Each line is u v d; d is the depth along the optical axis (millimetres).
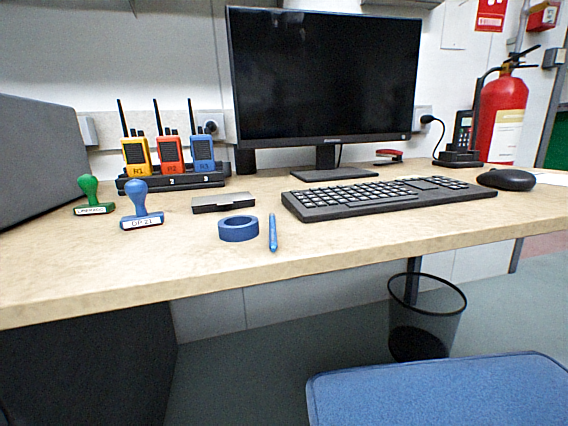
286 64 638
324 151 770
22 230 390
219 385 910
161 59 804
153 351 753
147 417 658
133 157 606
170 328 954
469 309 1233
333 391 410
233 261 266
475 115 1027
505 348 1011
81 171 591
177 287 243
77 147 586
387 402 381
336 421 366
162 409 773
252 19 593
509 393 394
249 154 821
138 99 818
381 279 1287
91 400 436
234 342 1096
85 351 435
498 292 1349
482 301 1285
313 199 420
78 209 445
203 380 931
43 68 739
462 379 412
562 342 1027
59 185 508
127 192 358
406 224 348
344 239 308
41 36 719
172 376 912
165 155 622
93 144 776
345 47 662
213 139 851
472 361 451
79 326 427
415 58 717
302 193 464
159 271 252
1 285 239
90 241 335
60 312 223
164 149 617
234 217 349
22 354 312
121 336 568
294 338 1104
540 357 459
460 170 752
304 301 1205
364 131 739
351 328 1146
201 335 1117
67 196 530
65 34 731
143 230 368
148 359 708
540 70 1175
